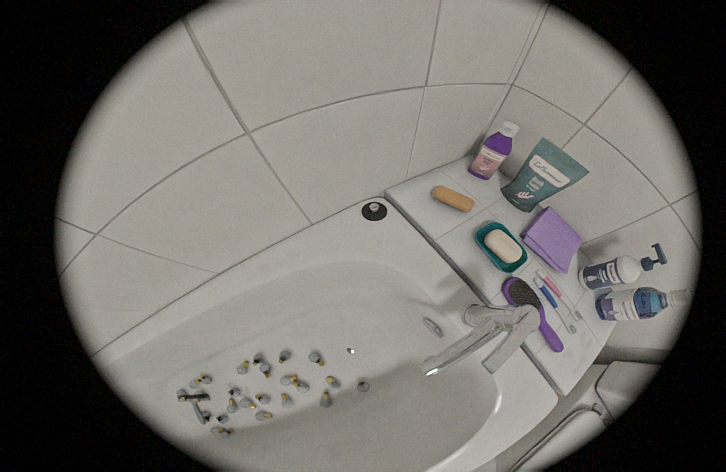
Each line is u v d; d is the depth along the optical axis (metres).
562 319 0.292
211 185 0.185
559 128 0.272
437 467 0.161
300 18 0.080
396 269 0.360
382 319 0.645
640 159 0.162
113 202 0.104
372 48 0.136
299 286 0.442
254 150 0.185
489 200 0.432
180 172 0.145
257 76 0.114
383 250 0.371
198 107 0.106
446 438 0.225
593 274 0.291
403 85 0.203
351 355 0.616
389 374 0.575
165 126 0.099
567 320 0.292
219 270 0.335
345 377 0.574
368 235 0.386
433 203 0.423
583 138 0.241
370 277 0.464
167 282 0.253
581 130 0.234
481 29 0.140
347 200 0.397
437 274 0.349
